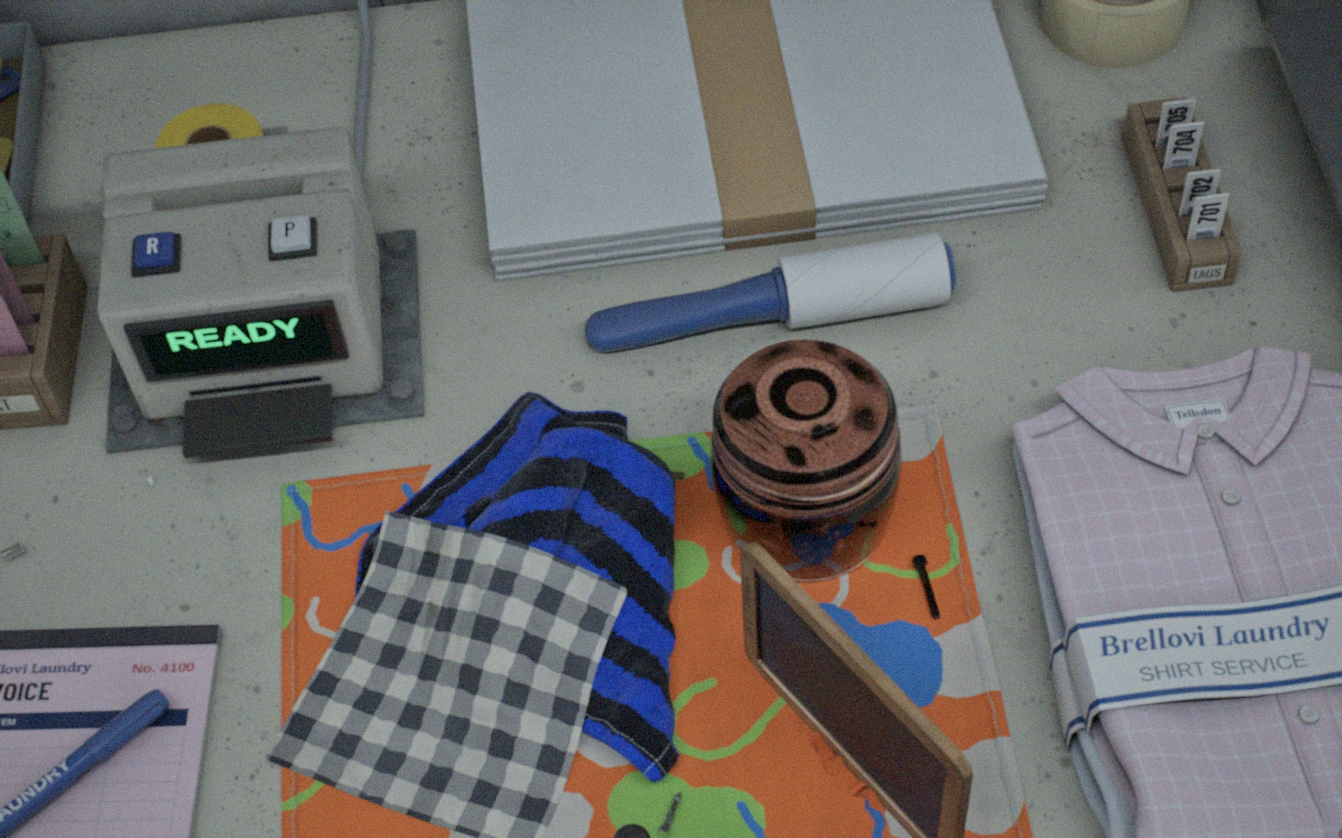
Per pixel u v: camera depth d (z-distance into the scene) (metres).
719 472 1.147
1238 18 1.434
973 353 1.278
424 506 1.230
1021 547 1.195
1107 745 1.079
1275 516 1.145
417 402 1.275
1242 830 1.025
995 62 1.382
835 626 1.026
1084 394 1.212
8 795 1.132
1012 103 1.359
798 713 1.136
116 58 1.478
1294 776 1.049
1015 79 1.377
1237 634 1.094
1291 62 1.305
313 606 1.199
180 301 1.193
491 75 1.403
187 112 1.349
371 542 1.213
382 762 1.137
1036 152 1.333
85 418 1.291
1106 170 1.360
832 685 1.071
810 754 1.124
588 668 1.153
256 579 1.214
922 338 1.288
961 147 1.339
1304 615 1.098
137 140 1.429
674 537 1.212
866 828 1.098
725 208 1.320
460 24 1.477
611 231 1.315
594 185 1.339
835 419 1.109
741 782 1.118
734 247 1.336
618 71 1.398
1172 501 1.157
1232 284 1.296
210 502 1.248
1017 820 1.096
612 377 1.284
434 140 1.412
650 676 1.137
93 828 1.117
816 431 1.106
